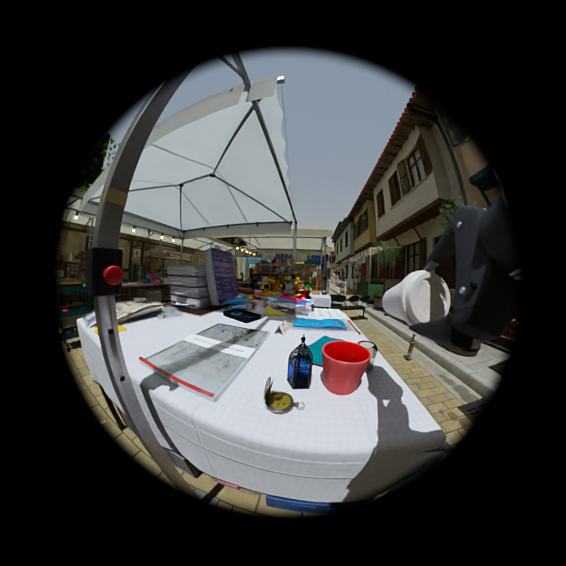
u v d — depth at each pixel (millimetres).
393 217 4697
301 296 1716
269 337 569
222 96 439
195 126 694
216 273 965
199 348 391
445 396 716
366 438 147
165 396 193
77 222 1469
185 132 725
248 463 161
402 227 4319
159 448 173
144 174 1151
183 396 208
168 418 189
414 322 166
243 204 2424
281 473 151
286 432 171
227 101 434
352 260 8964
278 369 357
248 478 165
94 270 122
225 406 211
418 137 2297
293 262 2734
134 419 149
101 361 253
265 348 473
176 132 690
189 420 175
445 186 2238
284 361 399
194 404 197
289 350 469
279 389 279
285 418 200
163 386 215
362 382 292
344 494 134
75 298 1613
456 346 72
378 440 138
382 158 4071
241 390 263
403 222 4016
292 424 187
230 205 2448
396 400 214
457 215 89
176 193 2054
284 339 560
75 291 798
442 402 674
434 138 2134
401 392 233
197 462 188
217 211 2606
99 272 131
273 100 545
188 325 583
